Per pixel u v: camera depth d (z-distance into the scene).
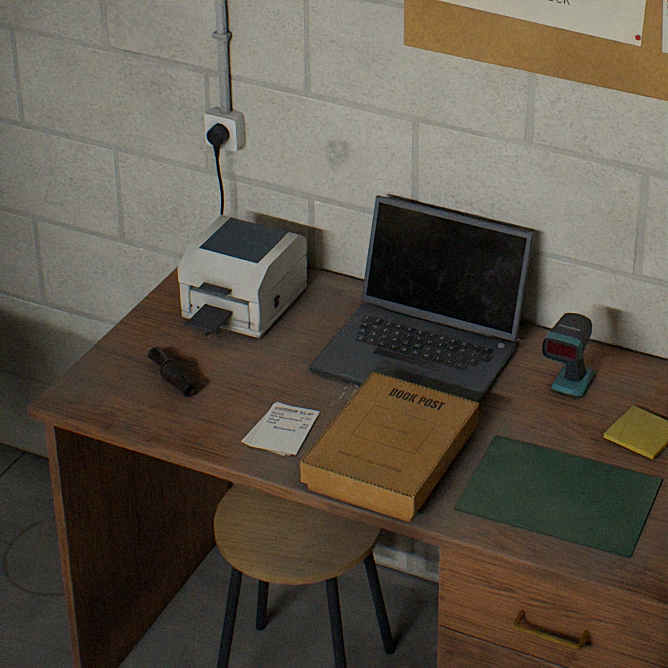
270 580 2.942
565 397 2.941
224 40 3.111
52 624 3.409
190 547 3.515
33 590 3.491
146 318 3.103
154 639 3.384
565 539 2.618
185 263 3.053
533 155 2.990
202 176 3.311
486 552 2.594
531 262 3.096
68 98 3.354
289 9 3.055
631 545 2.609
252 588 3.522
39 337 3.695
